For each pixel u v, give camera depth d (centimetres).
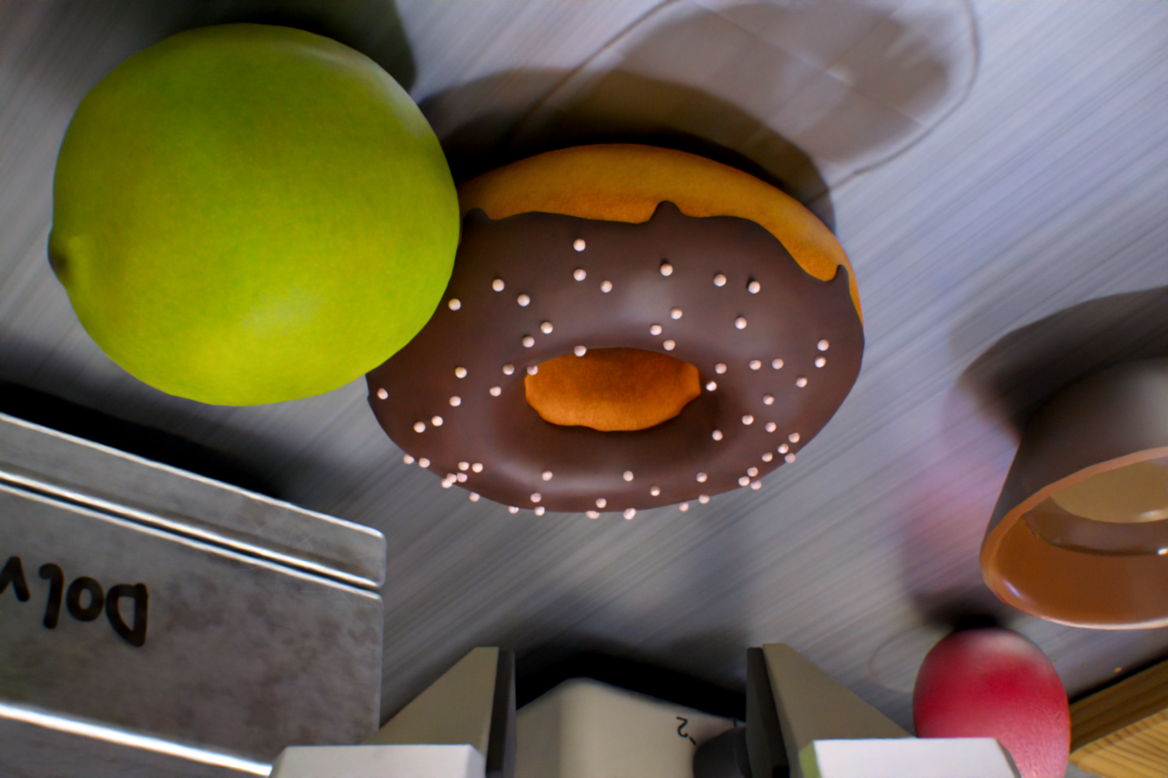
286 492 45.5
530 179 33.1
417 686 55.6
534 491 37.5
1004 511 40.8
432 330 33.7
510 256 32.6
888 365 41.4
